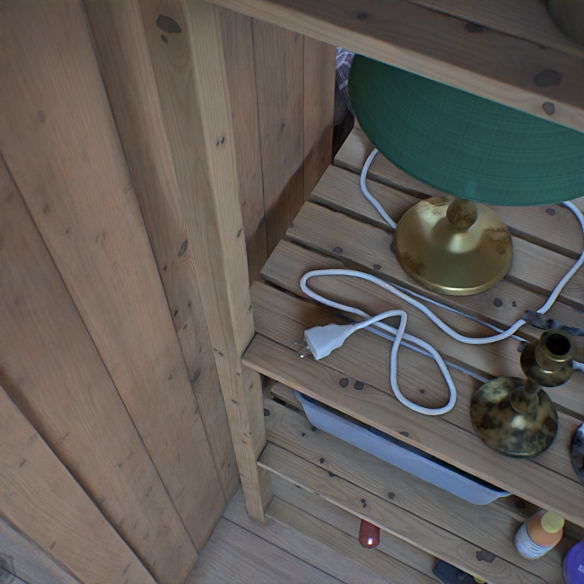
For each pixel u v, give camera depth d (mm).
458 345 937
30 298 638
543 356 737
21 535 800
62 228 640
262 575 1539
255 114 909
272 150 1009
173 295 905
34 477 738
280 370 922
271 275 992
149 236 789
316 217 1039
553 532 1066
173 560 1390
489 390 892
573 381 911
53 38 536
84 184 643
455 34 447
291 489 1527
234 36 780
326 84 1098
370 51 455
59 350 716
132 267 783
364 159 1090
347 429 1191
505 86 427
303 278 981
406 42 444
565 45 441
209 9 529
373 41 448
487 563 1162
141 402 951
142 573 1192
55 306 678
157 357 939
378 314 960
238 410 1086
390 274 990
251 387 1037
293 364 926
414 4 462
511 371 918
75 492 839
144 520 1146
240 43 799
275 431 1273
